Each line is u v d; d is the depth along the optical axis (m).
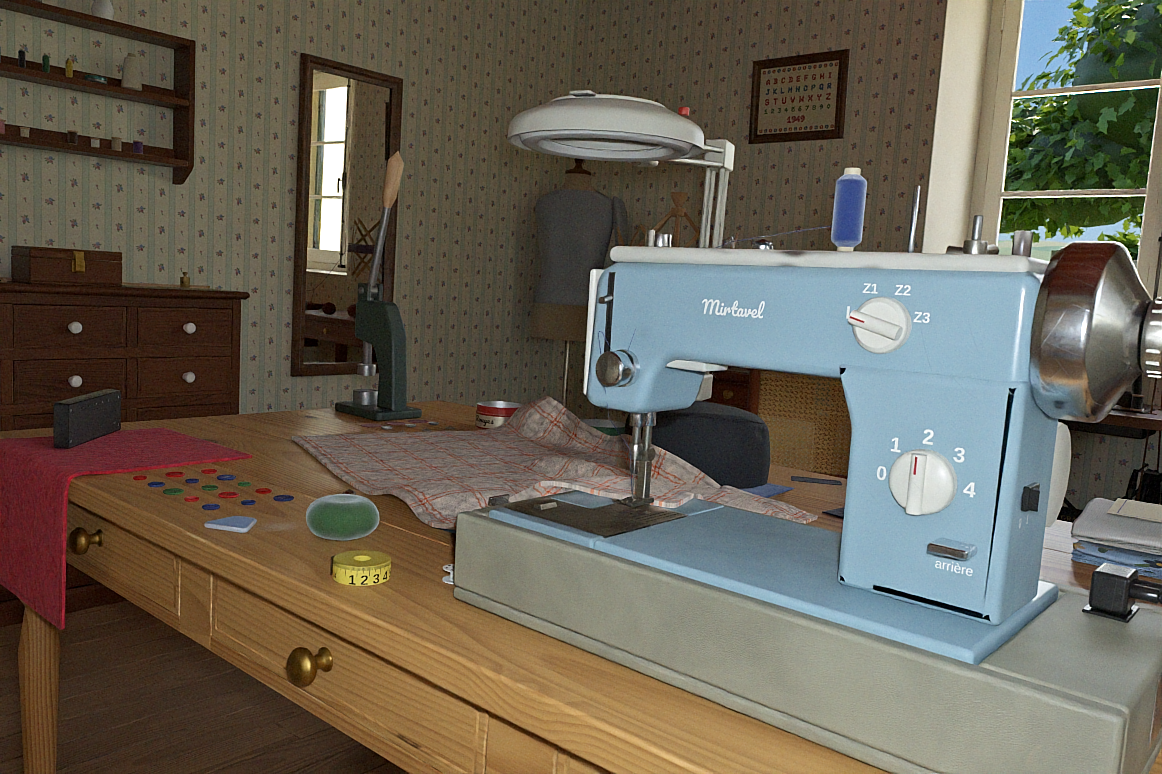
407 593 0.742
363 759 1.933
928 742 0.479
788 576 0.589
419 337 3.821
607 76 4.163
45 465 1.101
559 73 4.256
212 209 3.090
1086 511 1.016
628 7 4.069
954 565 0.525
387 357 1.617
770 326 0.600
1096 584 0.563
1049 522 0.585
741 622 0.550
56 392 2.539
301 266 3.334
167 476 1.091
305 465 1.201
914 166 3.272
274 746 1.963
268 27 3.162
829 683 0.514
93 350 2.600
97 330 2.601
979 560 0.516
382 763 1.921
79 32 2.721
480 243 4.013
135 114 2.867
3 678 2.198
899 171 3.308
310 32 3.283
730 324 0.620
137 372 2.700
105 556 1.100
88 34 2.740
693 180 3.886
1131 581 0.555
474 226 3.976
